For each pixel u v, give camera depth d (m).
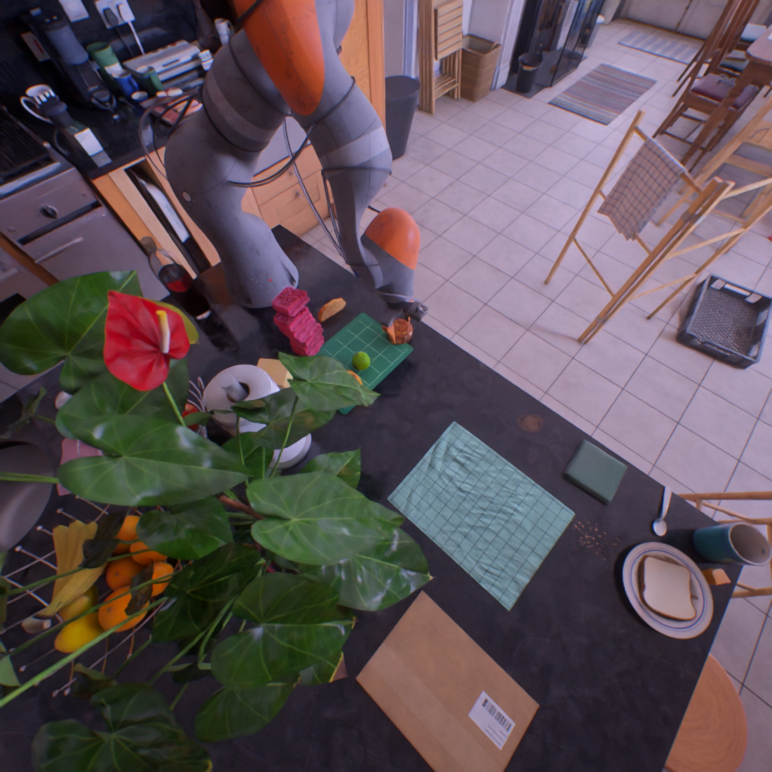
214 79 0.589
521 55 3.343
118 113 1.602
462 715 0.636
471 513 0.799
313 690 0.655
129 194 1.564
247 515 0.539
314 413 0.555
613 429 1.862
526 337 2.138
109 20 1.603
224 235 0.855
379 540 0.370
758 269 2.393
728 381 1.994
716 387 1.977
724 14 2.280
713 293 2.296
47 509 0.806
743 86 2.339
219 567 0.376
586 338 2.133
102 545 0.410
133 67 1.663
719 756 0.813
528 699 0.646
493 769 0.603
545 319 2.200
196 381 0.959
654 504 0.808
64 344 0.413
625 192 1.580
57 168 1.403
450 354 0.997
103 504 0.810
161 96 1.647
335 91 0.523
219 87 0.590
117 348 0.305
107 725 0.334
